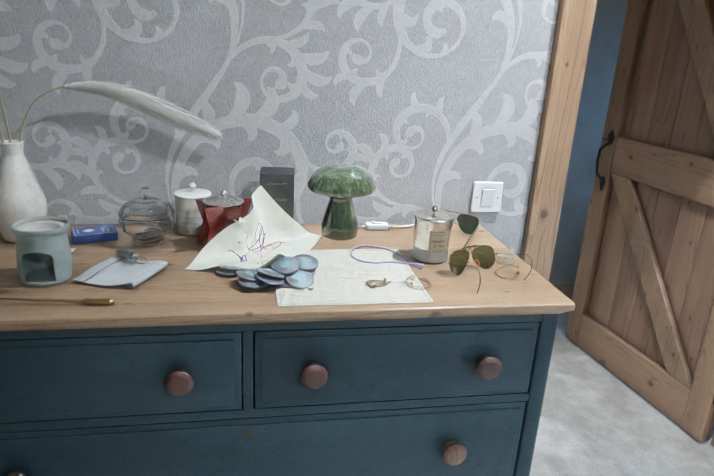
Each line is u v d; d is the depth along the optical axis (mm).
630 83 2565
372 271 1258
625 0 2913
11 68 1333
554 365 2785
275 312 1054
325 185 1359
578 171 3171
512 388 1224
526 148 1618
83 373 1045
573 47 1528
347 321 1107
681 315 2364
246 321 1056
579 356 2880
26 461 1081
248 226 1344
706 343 2225
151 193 1478
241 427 1139
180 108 1352
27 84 1350
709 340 2212
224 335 1073
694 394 2287
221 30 1385
